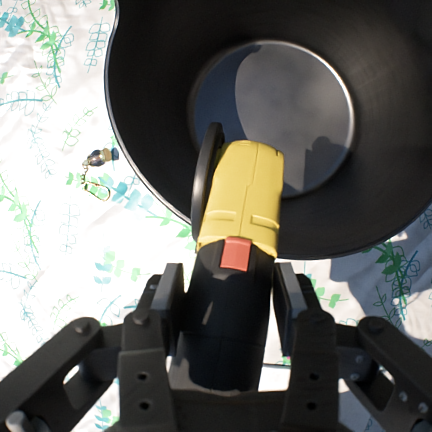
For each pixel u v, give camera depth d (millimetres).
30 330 531
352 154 454
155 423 59
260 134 472
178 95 432
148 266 504
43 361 80
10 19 483
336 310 491
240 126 473
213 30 402
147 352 80
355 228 298
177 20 336
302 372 72
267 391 75
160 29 323
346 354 92
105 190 498
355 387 94
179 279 131
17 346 537
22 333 533
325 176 470
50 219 509
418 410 67
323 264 487
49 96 491
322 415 59
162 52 351
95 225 504
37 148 500
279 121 468
